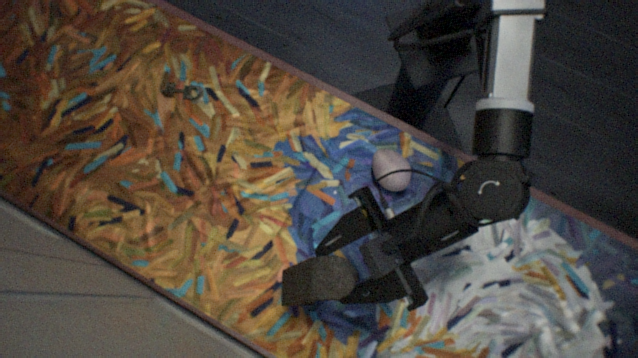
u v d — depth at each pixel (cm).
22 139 85.3
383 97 167.7
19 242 58.5
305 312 76.9
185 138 85.0
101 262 76.8
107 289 60.6
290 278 65.1
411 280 53.8
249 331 76.2
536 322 76.1
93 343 41.3
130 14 91.9
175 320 69.4
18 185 83.1
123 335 48.3
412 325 76.2
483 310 76.7
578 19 176.5
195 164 83.7
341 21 177.4
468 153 163.2
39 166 83.9
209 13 178.9
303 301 58.7
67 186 82.9
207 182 82.8
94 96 87.4
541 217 80.6
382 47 174.3
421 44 59.7
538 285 77.7
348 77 171.3
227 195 82.2
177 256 79.5
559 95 168.6
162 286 78.2
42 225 79.3
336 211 81.2
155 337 54.4
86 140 85.1
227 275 78.6
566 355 74.8
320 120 85.7
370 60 173.0
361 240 79.9
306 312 76.9
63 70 88.9
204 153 84.3
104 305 55.4
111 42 90.3
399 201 81.6
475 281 77.9
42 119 86.3
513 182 46.5
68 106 86.9
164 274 78.8
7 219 71.9
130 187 82.7
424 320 76.4
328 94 87.0
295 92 87.2
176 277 78.6
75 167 83.8
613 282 77.7
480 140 49.3
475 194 48.1
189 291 78.0
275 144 84.6
